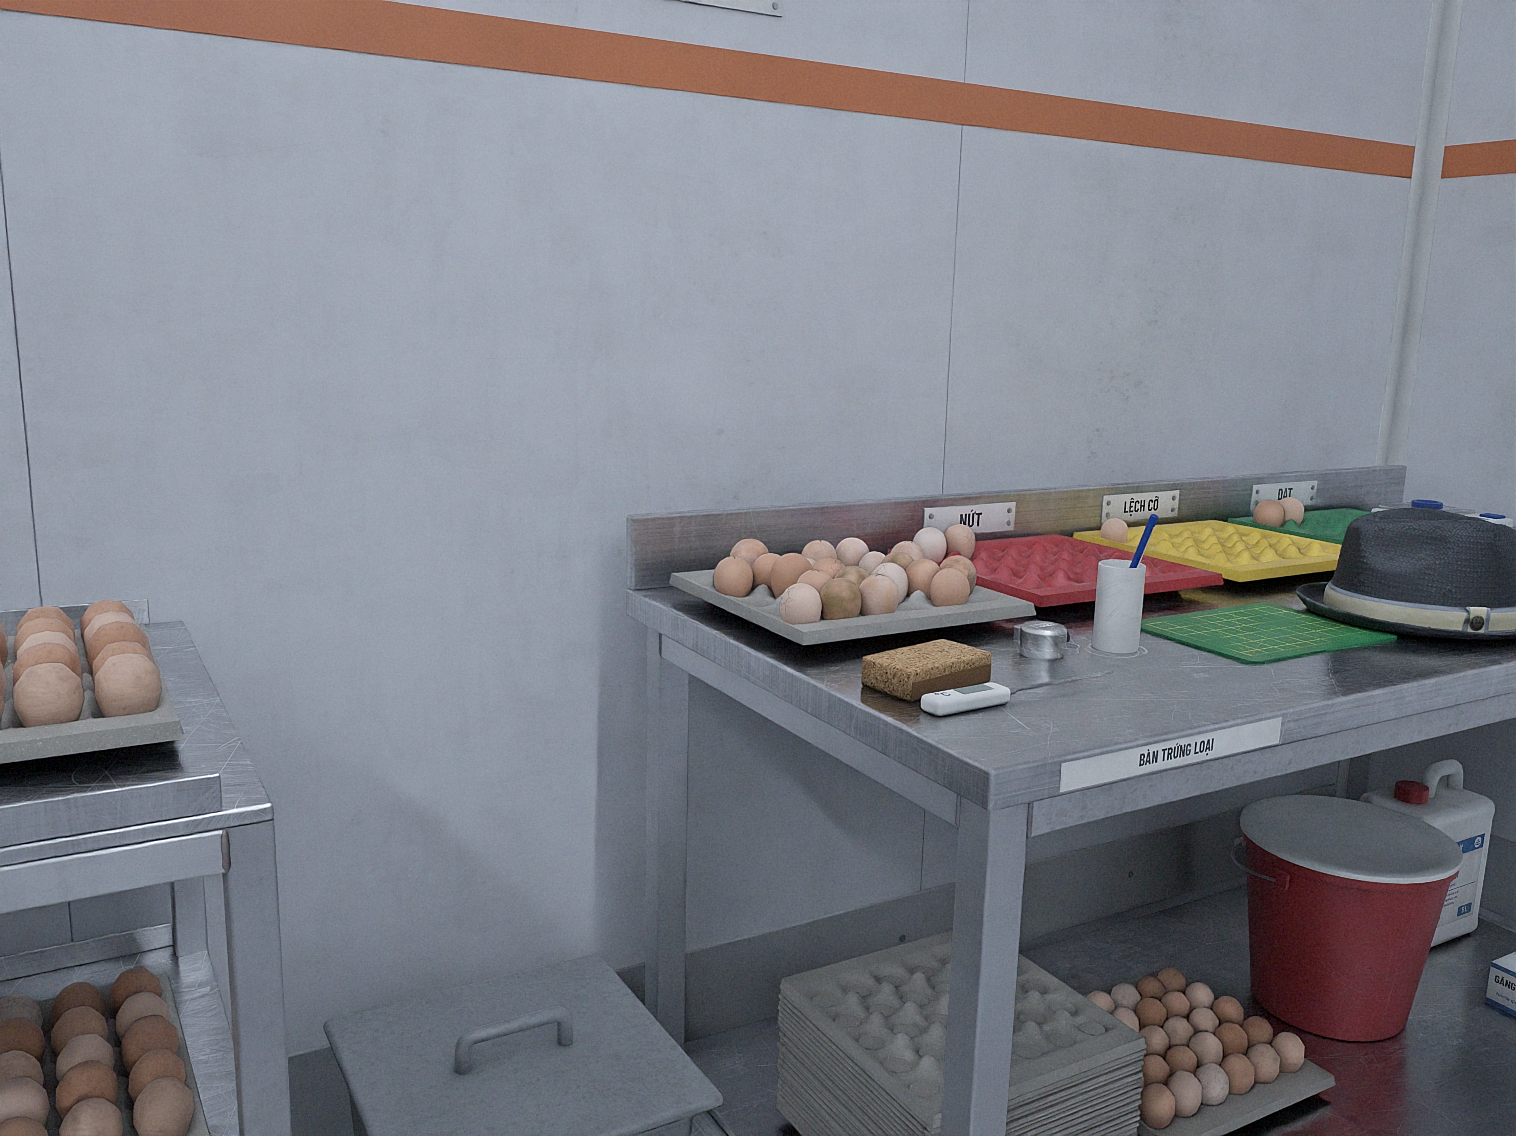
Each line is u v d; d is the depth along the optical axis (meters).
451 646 1.509
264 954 0.816
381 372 1.408
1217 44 1.950
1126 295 1.952
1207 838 2.292
